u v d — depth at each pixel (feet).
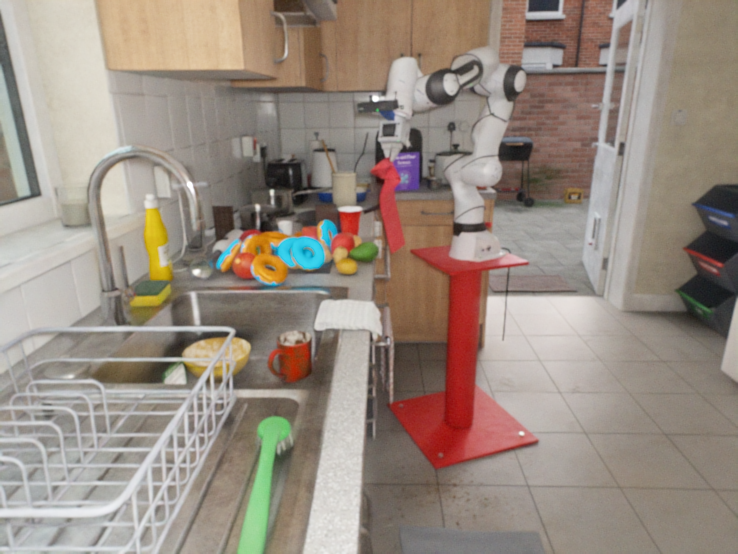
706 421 7.512
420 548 5.364
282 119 10.427
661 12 9.907
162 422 2.433
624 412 7.735
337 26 8.926
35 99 3.924
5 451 2.248
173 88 5.208
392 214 5.433
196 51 3.942
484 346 9.819
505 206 23.712
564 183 25.076
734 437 7.156
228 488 2.005
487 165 5.995
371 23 8.898
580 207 23.230
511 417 7.549
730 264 9.653
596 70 23.373
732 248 10.840
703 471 6.500
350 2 8.806
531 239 17.780
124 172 4.215
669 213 10.843
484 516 5.800
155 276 4.228
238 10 3.847
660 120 10.225
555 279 13.595
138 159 4.455
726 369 8.520
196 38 3.914
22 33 3.796
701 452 6.850
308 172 10.745
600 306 11.796
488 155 6.080
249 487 2.009
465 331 6.823
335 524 1.809
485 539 5.459
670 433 7.242
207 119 6.205
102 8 3.868
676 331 10.468
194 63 3.969
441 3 8.776
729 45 9.833
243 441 2.285
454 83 5.091
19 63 3.804
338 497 1.933
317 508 1.882
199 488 2.008
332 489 1.974
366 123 10.409
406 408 7.795
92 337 3.301
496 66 5.839
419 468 6.570
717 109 10.188
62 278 3.405
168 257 4.325
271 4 4.972
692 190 10.685
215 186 6.486
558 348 9.776
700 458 6.736
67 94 4.034
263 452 2.006
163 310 3.777
